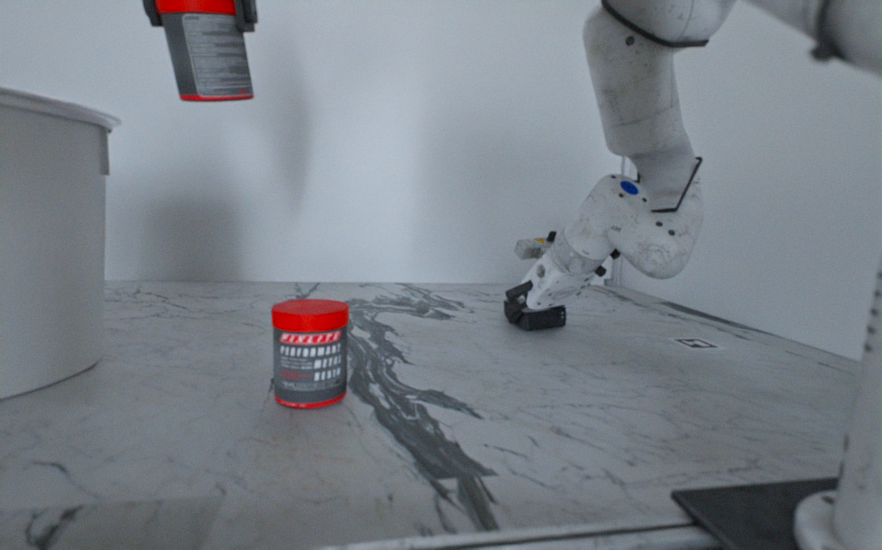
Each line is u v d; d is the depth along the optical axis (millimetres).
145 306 837
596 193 602
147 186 1056
